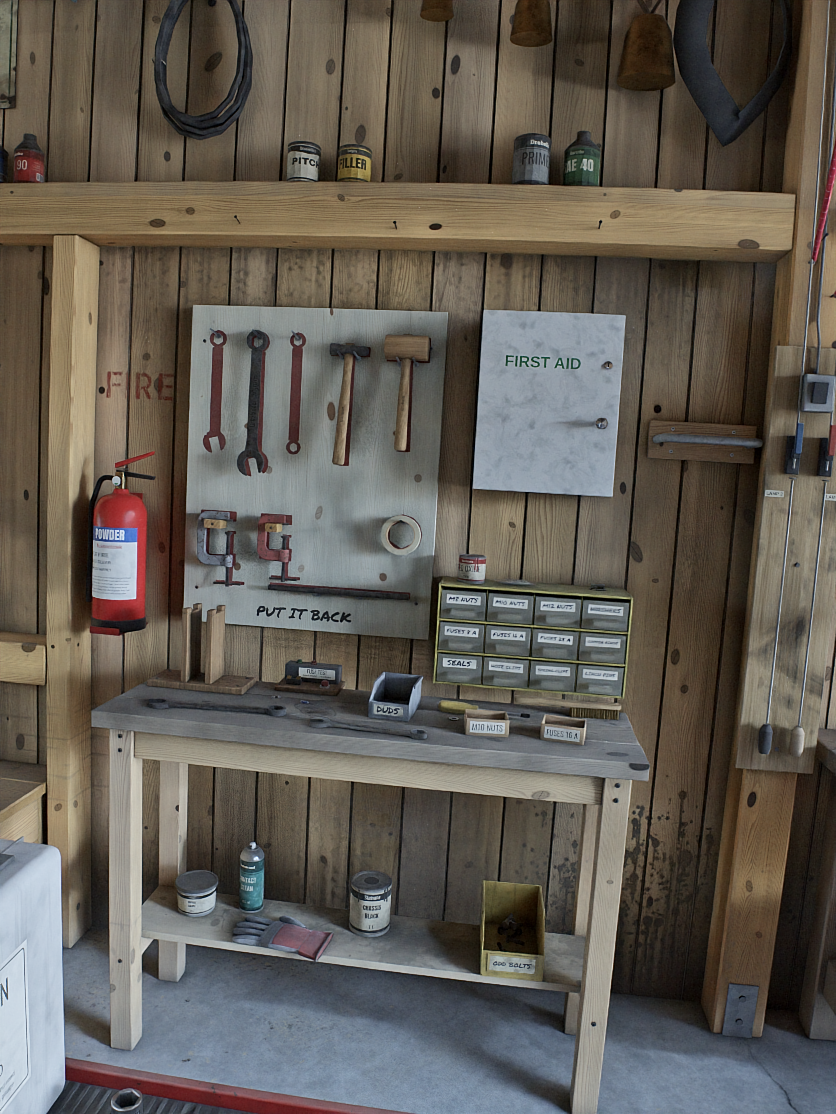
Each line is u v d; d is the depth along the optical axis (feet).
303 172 6.919
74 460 7.403
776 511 6.553
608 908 5.902
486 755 5.804
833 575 6.545
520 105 6.998
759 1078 6.557
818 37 6.226
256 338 7.338
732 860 6.961
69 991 7.203
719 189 6.867
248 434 7.312
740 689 7.138
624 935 7.599
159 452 7.696
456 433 7.338
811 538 6.539
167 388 7.627
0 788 7.485
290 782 7.852
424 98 7.087
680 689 7.316
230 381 7.405
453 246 7.003
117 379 7.674
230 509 7.520
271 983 7.544
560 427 6.734
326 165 7.249
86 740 7.955
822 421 6.442
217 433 7.465
